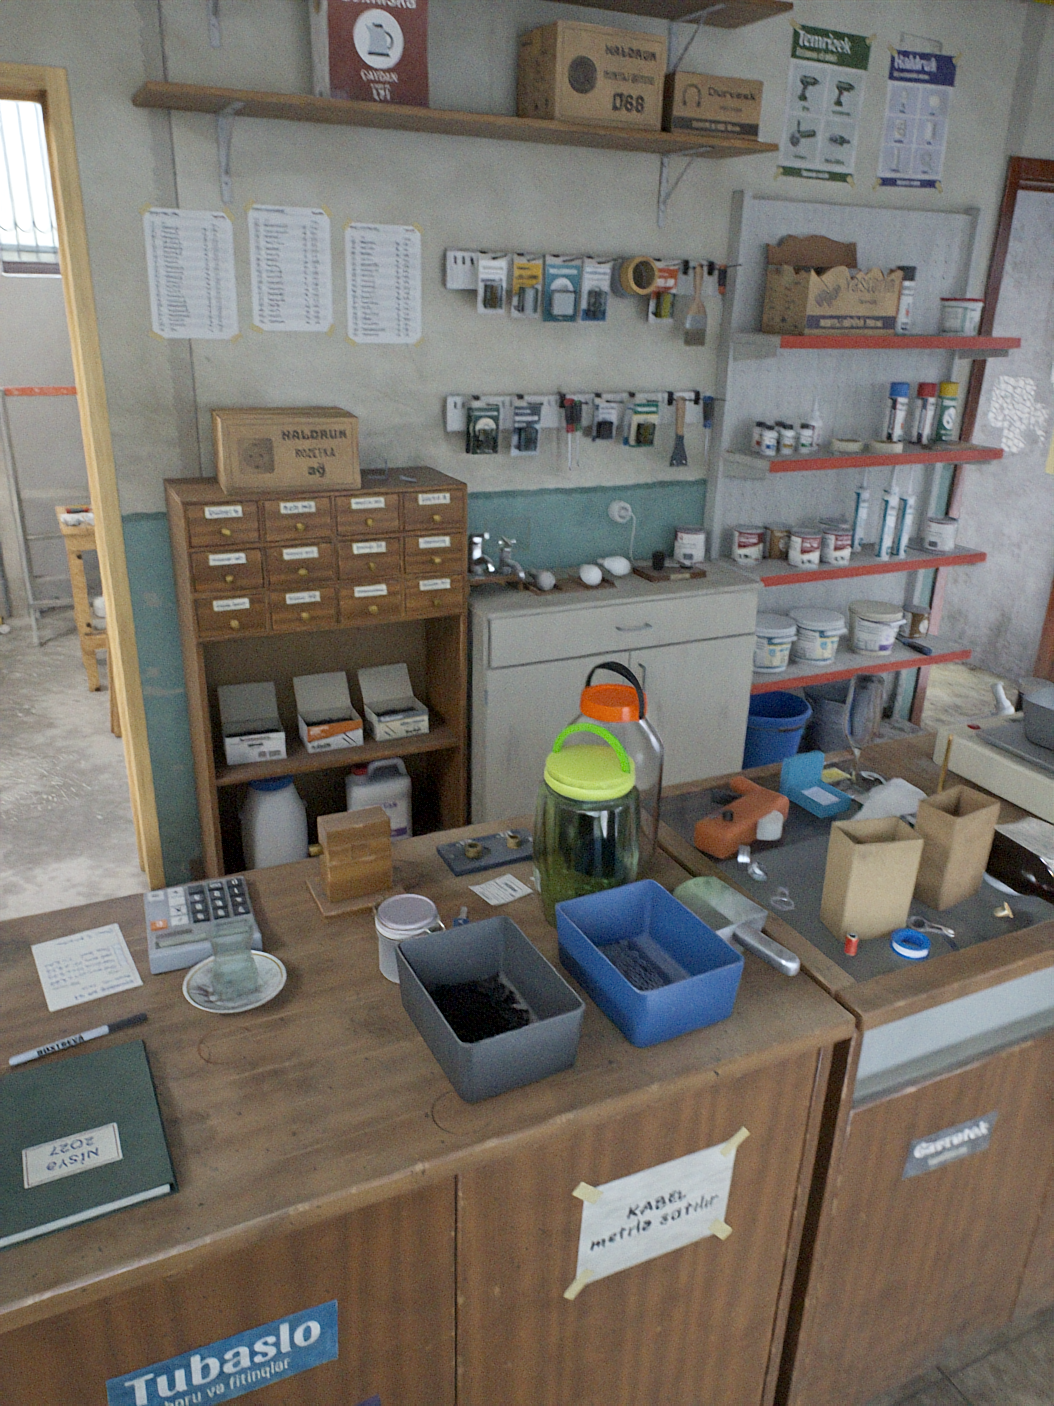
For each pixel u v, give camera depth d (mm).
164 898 1412
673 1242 1272
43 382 5329
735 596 3203
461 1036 1168
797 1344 1491
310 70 2544
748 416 3411
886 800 1697
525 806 3136
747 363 3338
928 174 3423
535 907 1440
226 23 2435
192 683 2770
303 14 2496
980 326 3738
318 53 2434
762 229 3193
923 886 1473
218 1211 958
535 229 2922
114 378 2595
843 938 1383
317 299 2736
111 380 2594
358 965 1307
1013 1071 1485
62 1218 928
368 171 2681
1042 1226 1700
